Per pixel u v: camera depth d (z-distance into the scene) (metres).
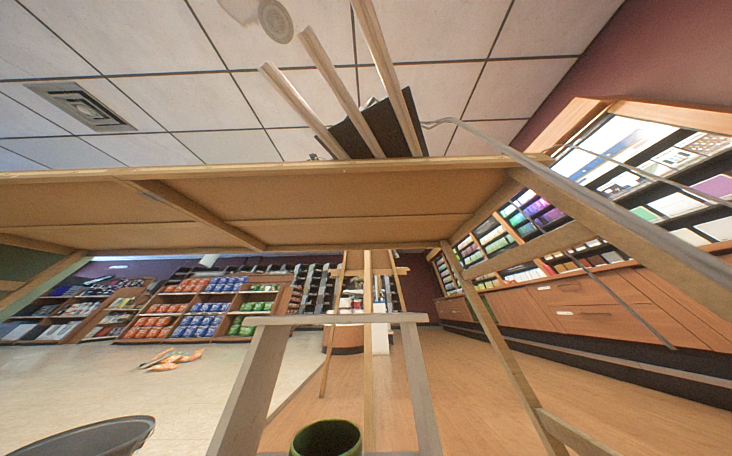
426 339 2.547
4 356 1.979
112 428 0.421
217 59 1.452
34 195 0.425
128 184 0.351
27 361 1.733
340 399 0.862
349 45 1.390
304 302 4.533
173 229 0.609
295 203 0.477
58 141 2.107
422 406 0.261
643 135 1.061
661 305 0.843
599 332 1.082
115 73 1.523
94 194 0.426
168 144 2.168
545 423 0.346
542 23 1.301
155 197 0.389
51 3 1.177
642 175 1.092
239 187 0.412
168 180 0.386
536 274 1.816
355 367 1.347
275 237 0.690
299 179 0.391
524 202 1.911
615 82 1.287
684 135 0.961
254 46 1.385
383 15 1.251
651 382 0.904
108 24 1.266
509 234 2.154
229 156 2.354
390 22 1.282
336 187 0.419
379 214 0.540
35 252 0.700
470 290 0.567
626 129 1.129
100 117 1.842
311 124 0.282
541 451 0.527
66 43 1.350
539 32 1.343
